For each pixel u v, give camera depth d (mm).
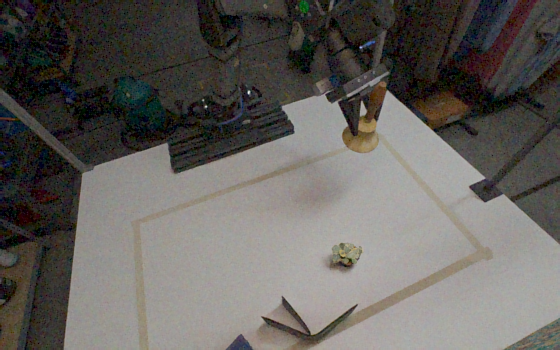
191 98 2610
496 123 2082
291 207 775
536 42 1561
